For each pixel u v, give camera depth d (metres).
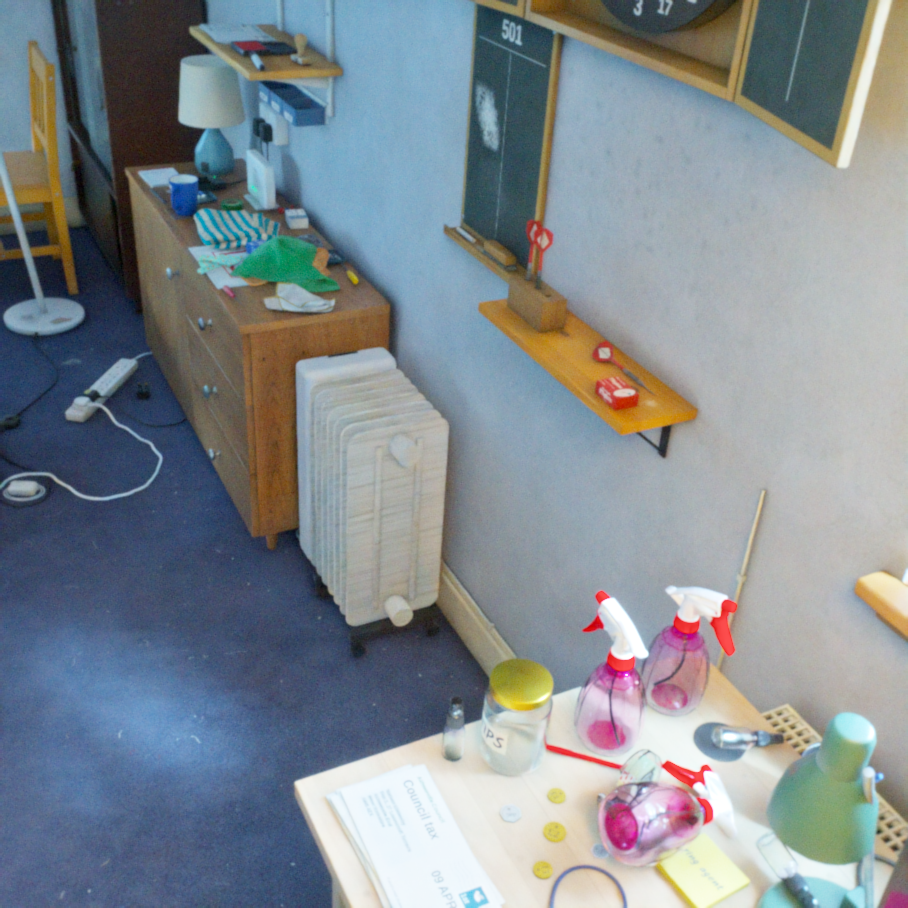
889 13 1.185
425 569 2.548
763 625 1.593
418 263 2.456
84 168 4.518
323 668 2.523
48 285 4.229
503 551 2.350
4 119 4.420
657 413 1.611
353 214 2.762
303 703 2.425
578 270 1.856
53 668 2.470
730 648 1.361
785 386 1.450
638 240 1.683
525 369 2.097
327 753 2.306
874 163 1.244
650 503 1.798
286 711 2.401
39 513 2.967
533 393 2.087
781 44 1.198
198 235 2.901
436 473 2.409
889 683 1.385
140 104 3.649
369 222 2.674
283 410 2.623
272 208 3.078
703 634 1.735
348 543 2.397
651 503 1.795
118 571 2.777
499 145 1.993
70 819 2.124
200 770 2.247
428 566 2.548
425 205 2.361
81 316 3.956
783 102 1.201
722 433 1.590
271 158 3.288
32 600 2.663
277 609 2.689
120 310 4.078
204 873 2.040
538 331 1.821
